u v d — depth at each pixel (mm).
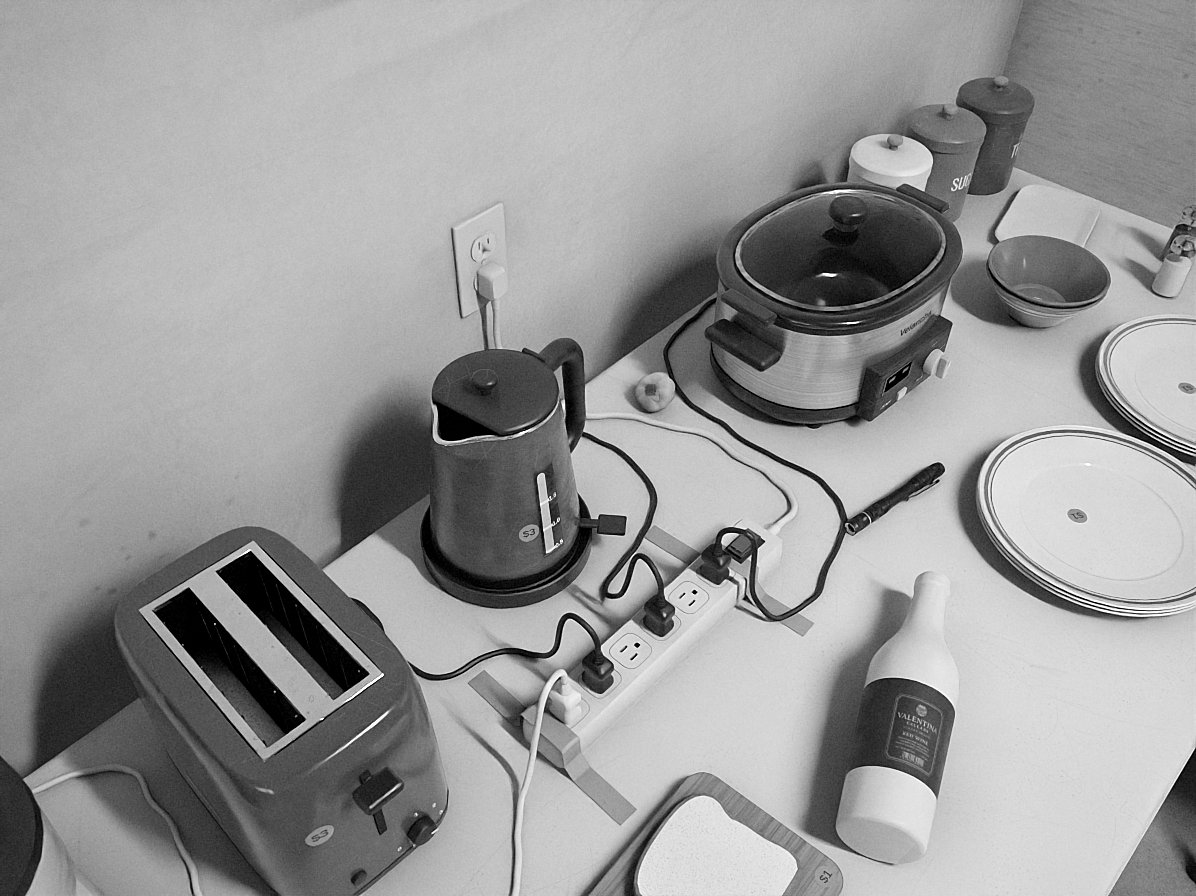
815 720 999
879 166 1429
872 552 1143
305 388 1054
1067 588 1071
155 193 830
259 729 853
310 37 864
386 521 1260
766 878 862
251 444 1036
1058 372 1354
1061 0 1863
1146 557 1121
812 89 1505
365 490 1202
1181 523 1152
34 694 987
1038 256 1444
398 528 1161
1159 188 1916
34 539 904
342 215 980
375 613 1081
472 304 1172
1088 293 1391
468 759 968
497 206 1124
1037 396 1322
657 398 1273
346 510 1194
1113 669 1042
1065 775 962
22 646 950
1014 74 1988
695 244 1475
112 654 1036
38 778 951
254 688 876
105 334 858
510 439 963
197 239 878
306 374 1045
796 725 995
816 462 1237
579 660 1044
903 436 1269
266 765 754
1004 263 1432
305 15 851
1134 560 1118
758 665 1041
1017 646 1060
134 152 800
